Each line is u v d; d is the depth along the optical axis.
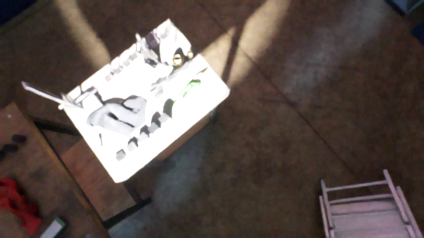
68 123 1.959
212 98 1.074
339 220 1.606
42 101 1.997
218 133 1.928
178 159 1.893
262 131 1.927
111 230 1.622
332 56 2.041
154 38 1.133
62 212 0.971
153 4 2.155
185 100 1.064
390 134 1.910
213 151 1.902
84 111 1.034
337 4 2.134
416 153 1.880
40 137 1.049
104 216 1.639
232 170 1.872
